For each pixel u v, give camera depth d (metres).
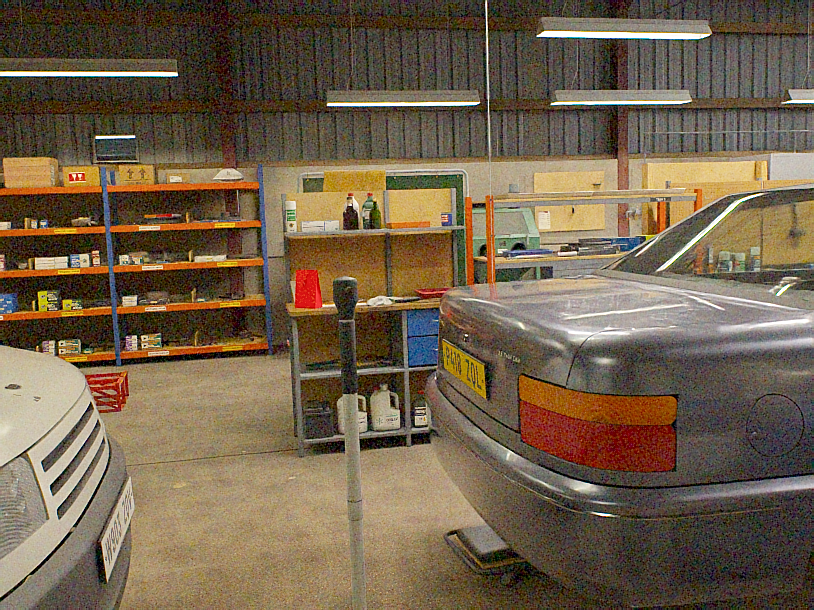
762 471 1.967
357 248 5.088
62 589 1.752
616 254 5.010
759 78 9.859
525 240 8.521
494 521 2.338
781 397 1.971
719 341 1.986
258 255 8.434
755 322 2.068
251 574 3.178
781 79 9.927
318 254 5.038
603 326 2.089
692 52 9.625
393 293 5.171
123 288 8.245
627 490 1.932
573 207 9.203
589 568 1.970
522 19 9.041
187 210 8.340
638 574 1.929
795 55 9.935
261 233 8.478
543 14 9.191
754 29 9.689
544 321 2.209
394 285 5.167
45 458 2.070
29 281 8.076
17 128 8.086
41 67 6.652
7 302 7.565
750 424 1.952
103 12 8.077
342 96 7.434
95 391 6.132
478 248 8.406
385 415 4.809
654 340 1.977
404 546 3.391
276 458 4.678
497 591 2.965
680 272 3.690
